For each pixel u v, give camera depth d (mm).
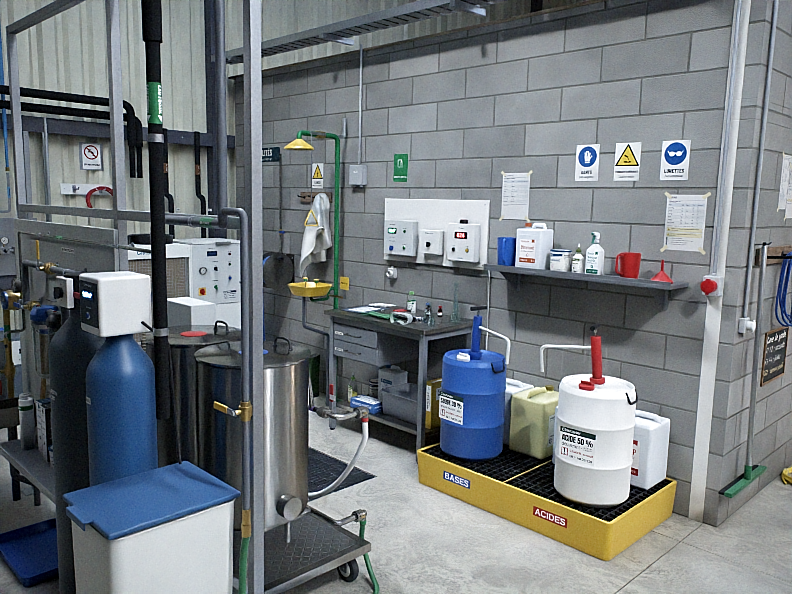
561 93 4102
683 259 3666
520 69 4293
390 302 5310
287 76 6002
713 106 3494
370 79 5261
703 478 3689
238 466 2600
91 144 5840
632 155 3817
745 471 3670
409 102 4991
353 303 5625
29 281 3603
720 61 3453
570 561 3279
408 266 5138
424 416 4401
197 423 2724
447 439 4005
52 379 2555
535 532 3556
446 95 4737
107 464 2335
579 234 4094
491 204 4540
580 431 3361
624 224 3886
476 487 3811
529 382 4442
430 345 5044
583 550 3360
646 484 3618
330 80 5597
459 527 3591
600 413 3312
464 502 3890
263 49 5774
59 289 2538
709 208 3549
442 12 4525
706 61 3500
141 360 2367
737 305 3494
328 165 5706
